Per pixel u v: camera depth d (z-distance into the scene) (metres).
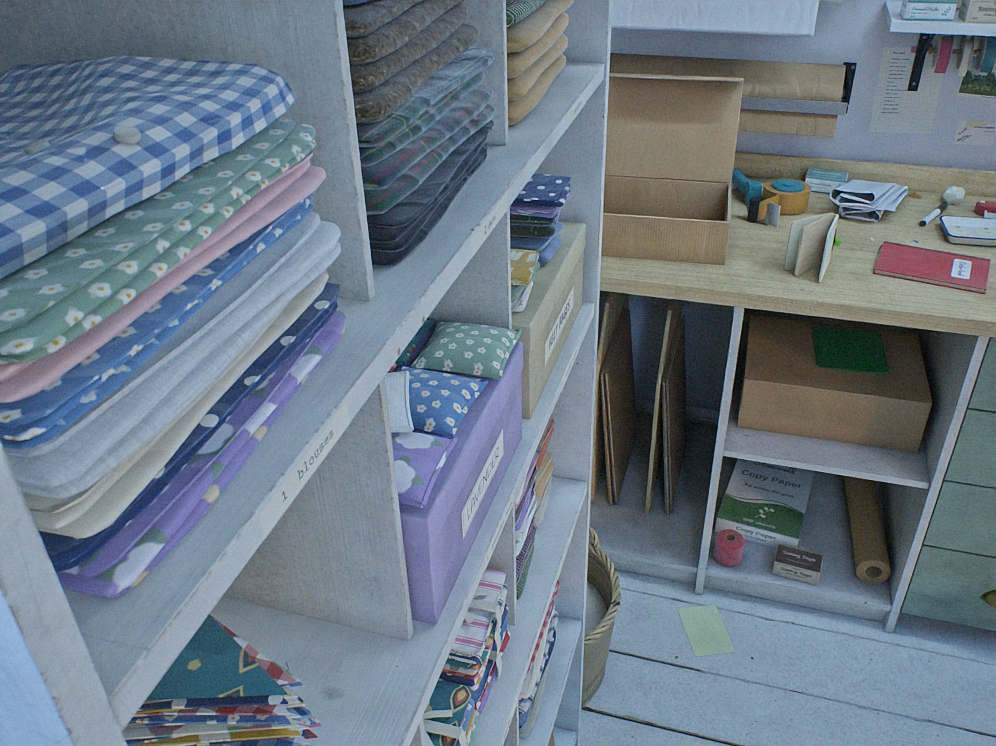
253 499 0.427
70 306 0.319
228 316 0.430
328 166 0.545
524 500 1.197
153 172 0.377
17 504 0.271
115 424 0.358
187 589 0.379
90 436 0.351
